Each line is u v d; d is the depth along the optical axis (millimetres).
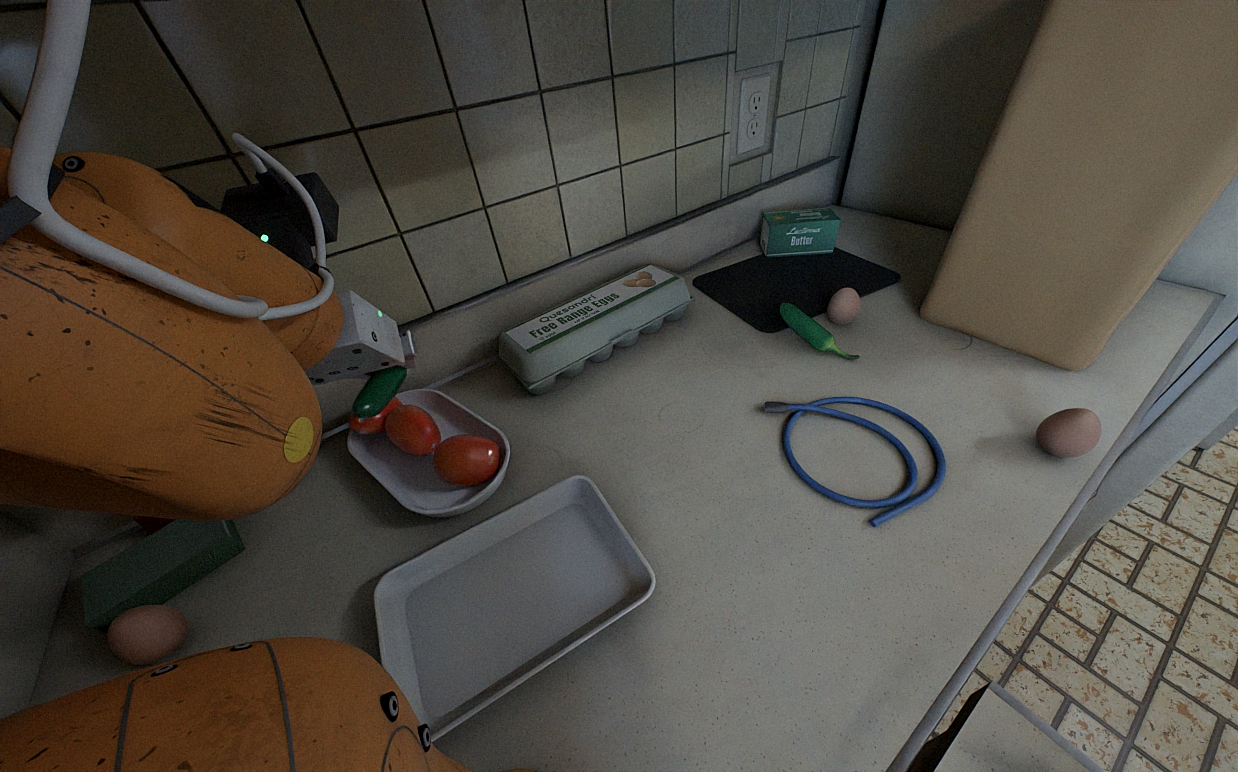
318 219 304
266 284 229
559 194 618
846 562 383
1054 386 515
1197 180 392
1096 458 436
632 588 380
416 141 484
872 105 868
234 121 395
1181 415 714
